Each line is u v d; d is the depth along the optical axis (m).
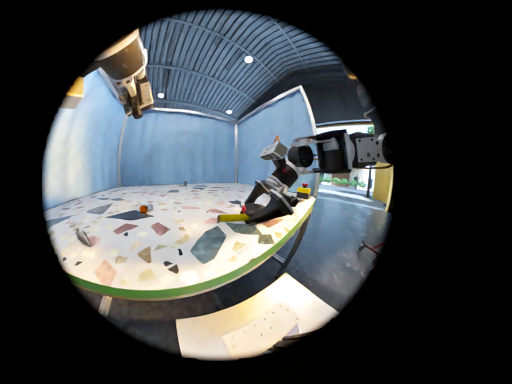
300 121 0.373
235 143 1.059
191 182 0.885
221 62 1.658
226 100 3.825
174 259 0.082
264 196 0.416
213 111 4.487
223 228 0.165
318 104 1.784
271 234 0.134
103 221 0.099
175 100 3.282
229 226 0.172
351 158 0.055
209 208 0.269
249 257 0.091
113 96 0.211
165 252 0.090
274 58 1.075
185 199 0.350
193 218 0.201
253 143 0.815
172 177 0.794
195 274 0.066
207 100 3.722
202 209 0.259
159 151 0.717
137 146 0.610
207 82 2.612
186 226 0.164
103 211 0.134
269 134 0.635
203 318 0.081
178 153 0.797
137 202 0.258
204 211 0.245
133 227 0.123
